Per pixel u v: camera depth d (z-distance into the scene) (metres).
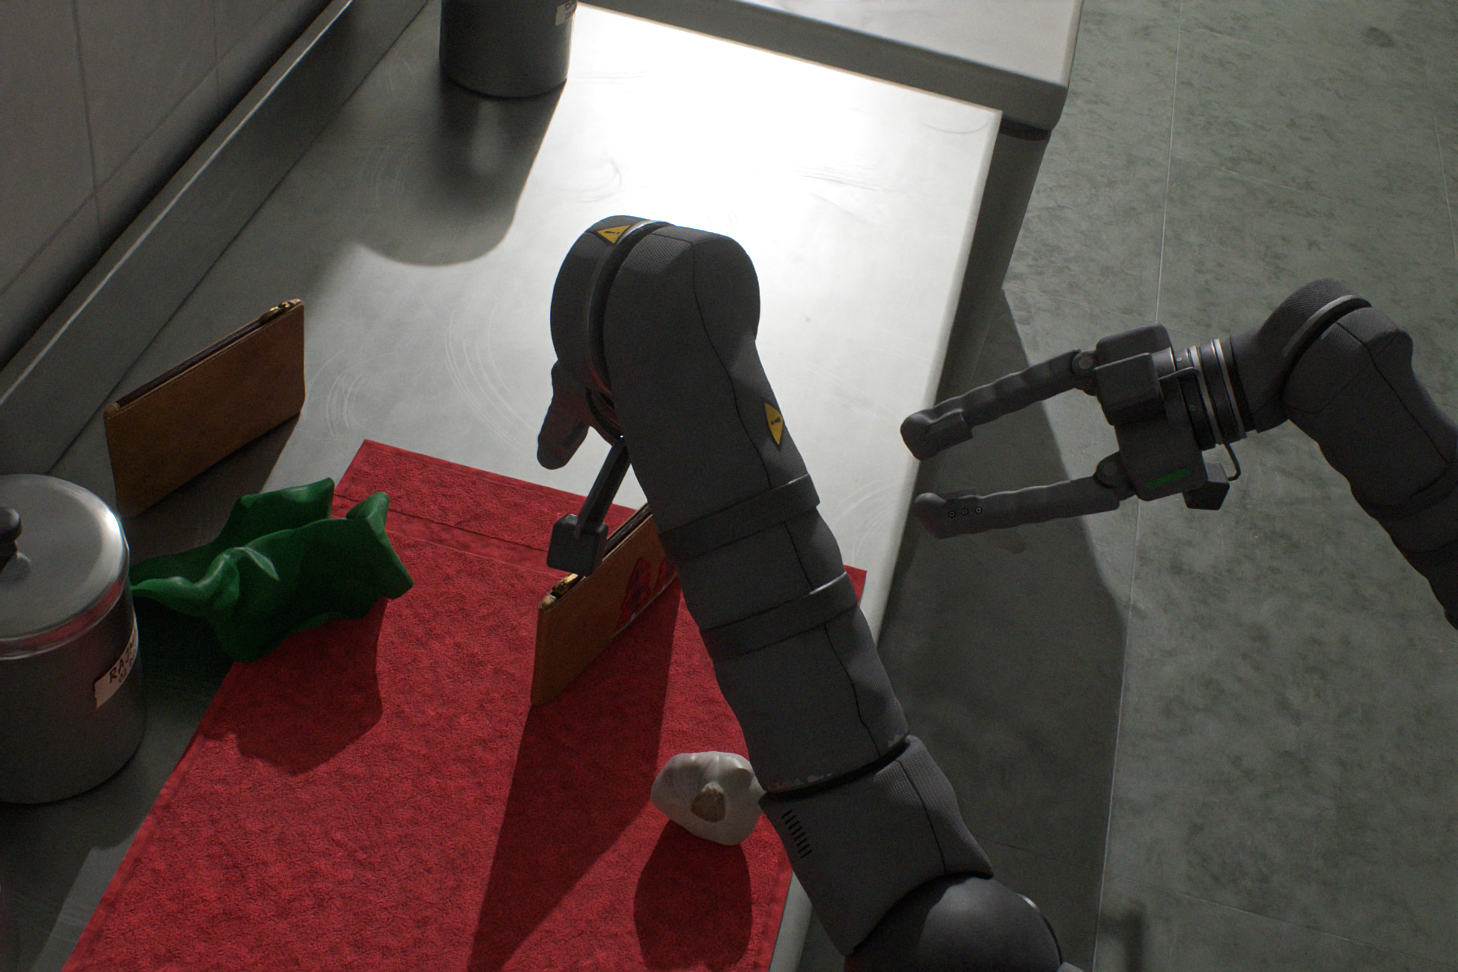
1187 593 2.554
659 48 1.767
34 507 0.983
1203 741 2.350
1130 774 2.290
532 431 1.328
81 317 1.205
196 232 1.360
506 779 1.089
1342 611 2.577
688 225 1.551
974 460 2.696
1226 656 2.473
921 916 0.751
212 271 1.408
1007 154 1.905
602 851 1.061
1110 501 1.031
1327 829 2.270
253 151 1.428
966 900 0.754
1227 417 1.010
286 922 0.993
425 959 0.990
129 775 1.053
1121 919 2.121
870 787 0.762
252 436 1.263
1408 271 3.289
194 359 1.177
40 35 1.094
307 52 1.484
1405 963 2.132
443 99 1.640
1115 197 3.310
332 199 1.501
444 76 1.669
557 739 1.117
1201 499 1.104
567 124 1.640
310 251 1.445
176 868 1.007
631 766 1.111
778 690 0.768
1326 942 2.139
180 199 1.313
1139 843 2.210
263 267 1.421
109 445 1.150
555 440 1.008
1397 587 2.634
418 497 1.254
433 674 1.140
